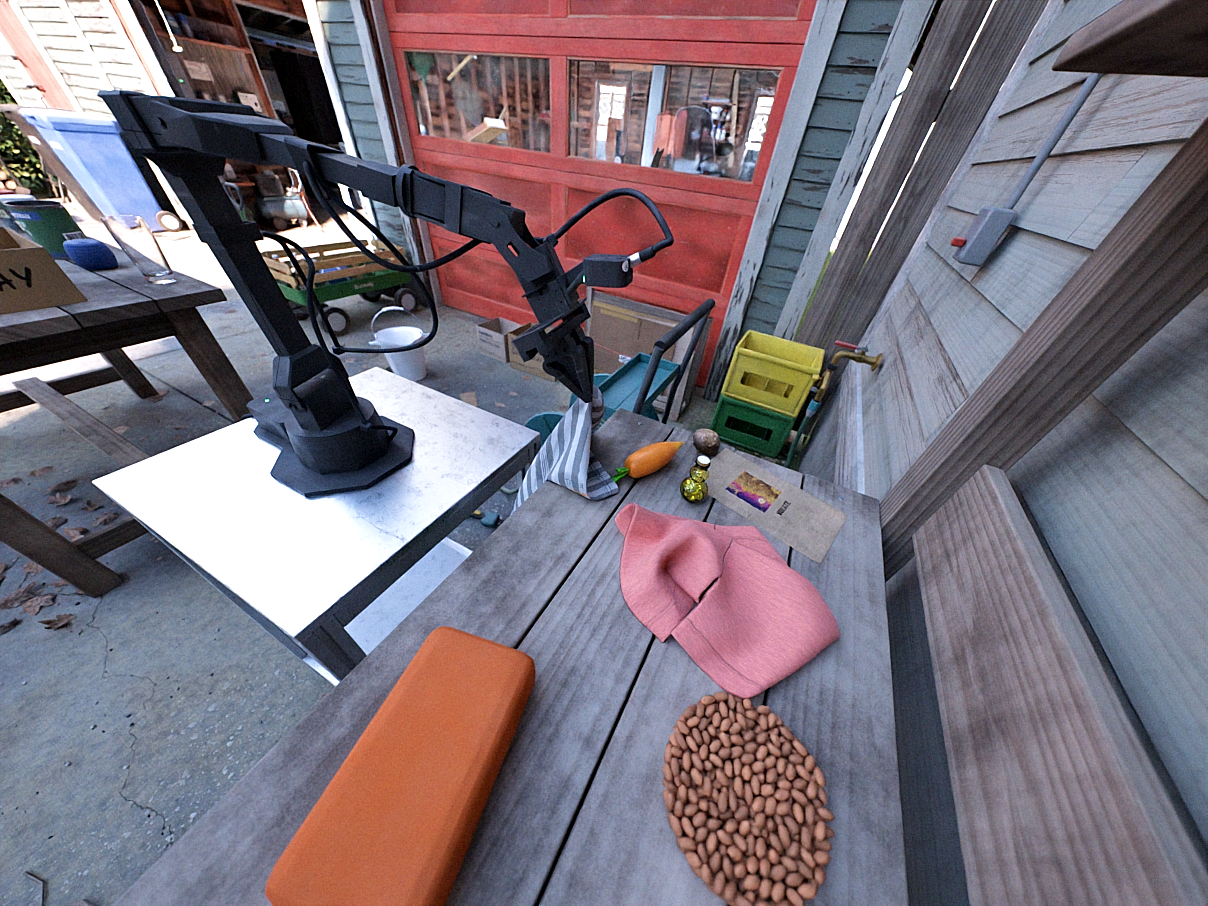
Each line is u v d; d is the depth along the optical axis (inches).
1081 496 14.95
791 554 19.01
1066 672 10.12
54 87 158.00
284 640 35.07
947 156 53.40
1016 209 30.62
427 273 120.09
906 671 21.06
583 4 69.59
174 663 40.95
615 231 89.63
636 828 10.71
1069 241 22.02
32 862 29.69
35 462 60.21
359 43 87.92
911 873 15.54
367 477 23.62
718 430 82.68
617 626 15.17
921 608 21.66
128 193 151.57
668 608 15.20
